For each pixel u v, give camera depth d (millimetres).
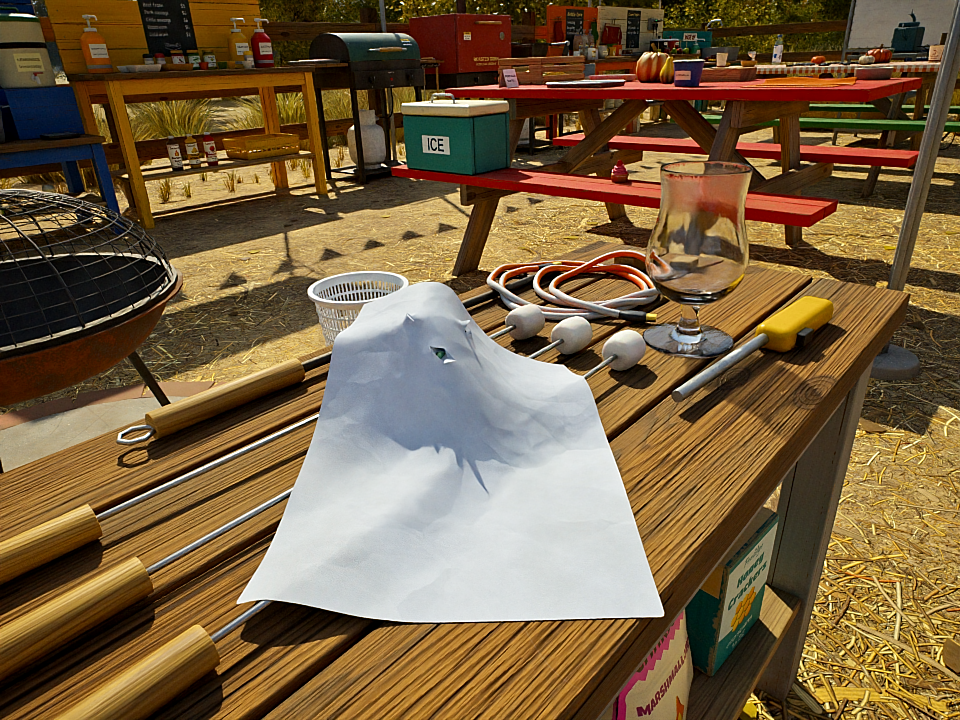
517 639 313
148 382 1507
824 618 1088
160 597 353
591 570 353
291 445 482
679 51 8415
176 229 3939
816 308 630
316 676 299
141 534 395
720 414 501
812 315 618
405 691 289
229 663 306
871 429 1612
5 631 300
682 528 382
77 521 375
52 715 285
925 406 1711
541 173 2619
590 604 331
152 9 4196
